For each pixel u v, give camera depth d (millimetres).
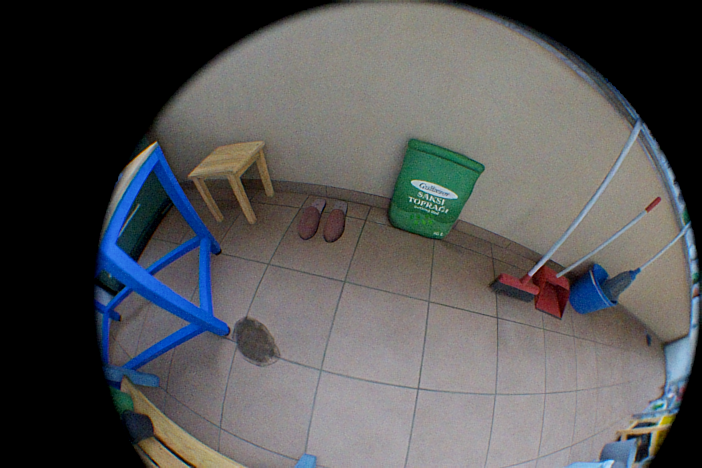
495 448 588
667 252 453
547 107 319
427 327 733
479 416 634
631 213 468
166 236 598
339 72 345
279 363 571
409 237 884
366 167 718
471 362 714
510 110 387
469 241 962
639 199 381
